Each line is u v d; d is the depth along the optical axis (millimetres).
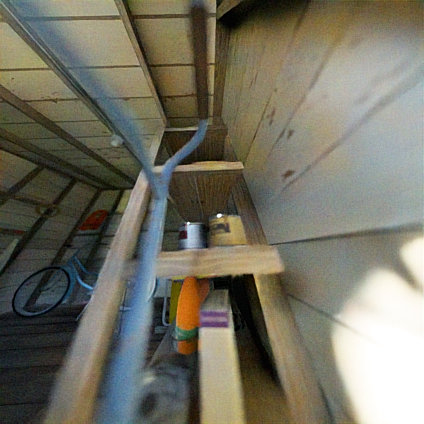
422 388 136
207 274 224
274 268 228
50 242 1915
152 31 714
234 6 382
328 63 203
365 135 164
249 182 610
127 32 661
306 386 269
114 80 927
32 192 1761
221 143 697
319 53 218
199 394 279
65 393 150
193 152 749
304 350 299
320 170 231
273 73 349
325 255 238
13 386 612
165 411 172
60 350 838
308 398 260
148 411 176
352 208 185
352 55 172
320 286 254
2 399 556
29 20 51
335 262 220
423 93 120
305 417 247
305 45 244
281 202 359
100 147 1592
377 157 155
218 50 782
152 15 665
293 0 262
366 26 156
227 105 940
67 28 690
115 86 963
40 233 1808
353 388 207
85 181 2467
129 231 276
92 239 2201
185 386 203
